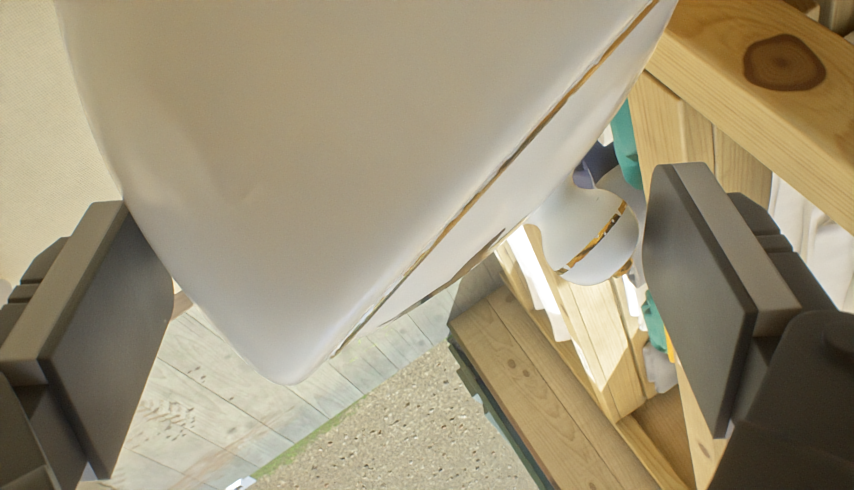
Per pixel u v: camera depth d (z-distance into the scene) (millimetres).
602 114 101
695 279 101
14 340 87
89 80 98
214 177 85
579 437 1771
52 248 110
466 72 74
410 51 74
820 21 391
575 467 1738
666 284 113
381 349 1979
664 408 1739
